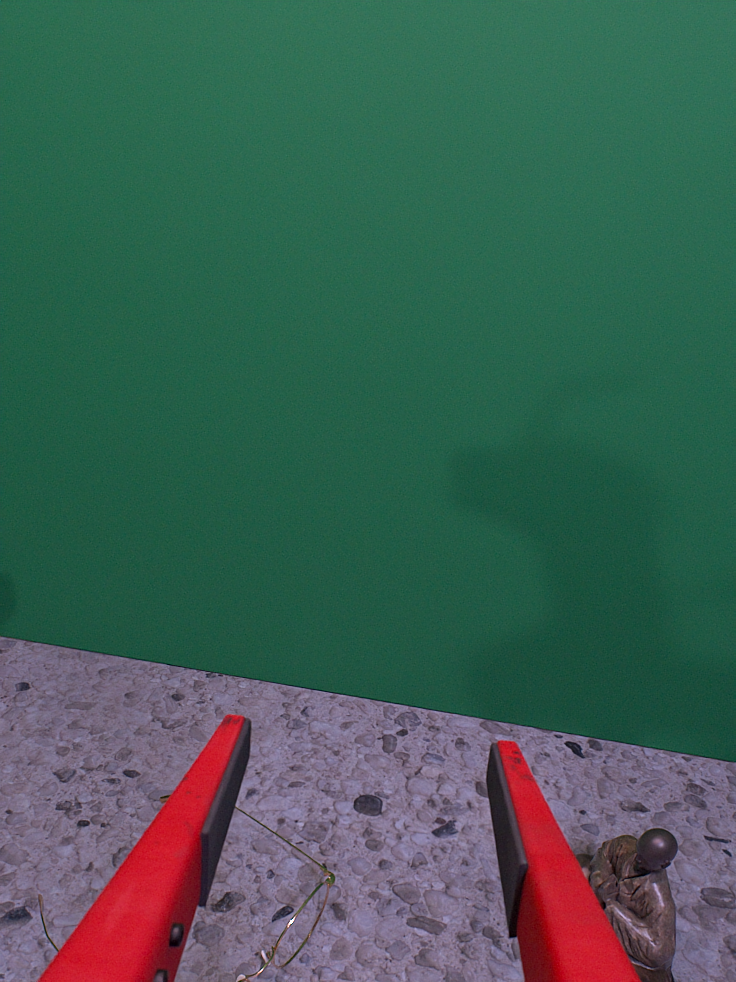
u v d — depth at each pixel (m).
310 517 0.555
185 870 0.099
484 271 0.448
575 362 0.465
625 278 0.436
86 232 0.480
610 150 0.406
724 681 0.560
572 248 0.433
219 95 0.427
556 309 0.451
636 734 0.600
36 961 0.443
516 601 0.559
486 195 0.428
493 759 0.133
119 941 0.086
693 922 0.484
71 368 0.530
